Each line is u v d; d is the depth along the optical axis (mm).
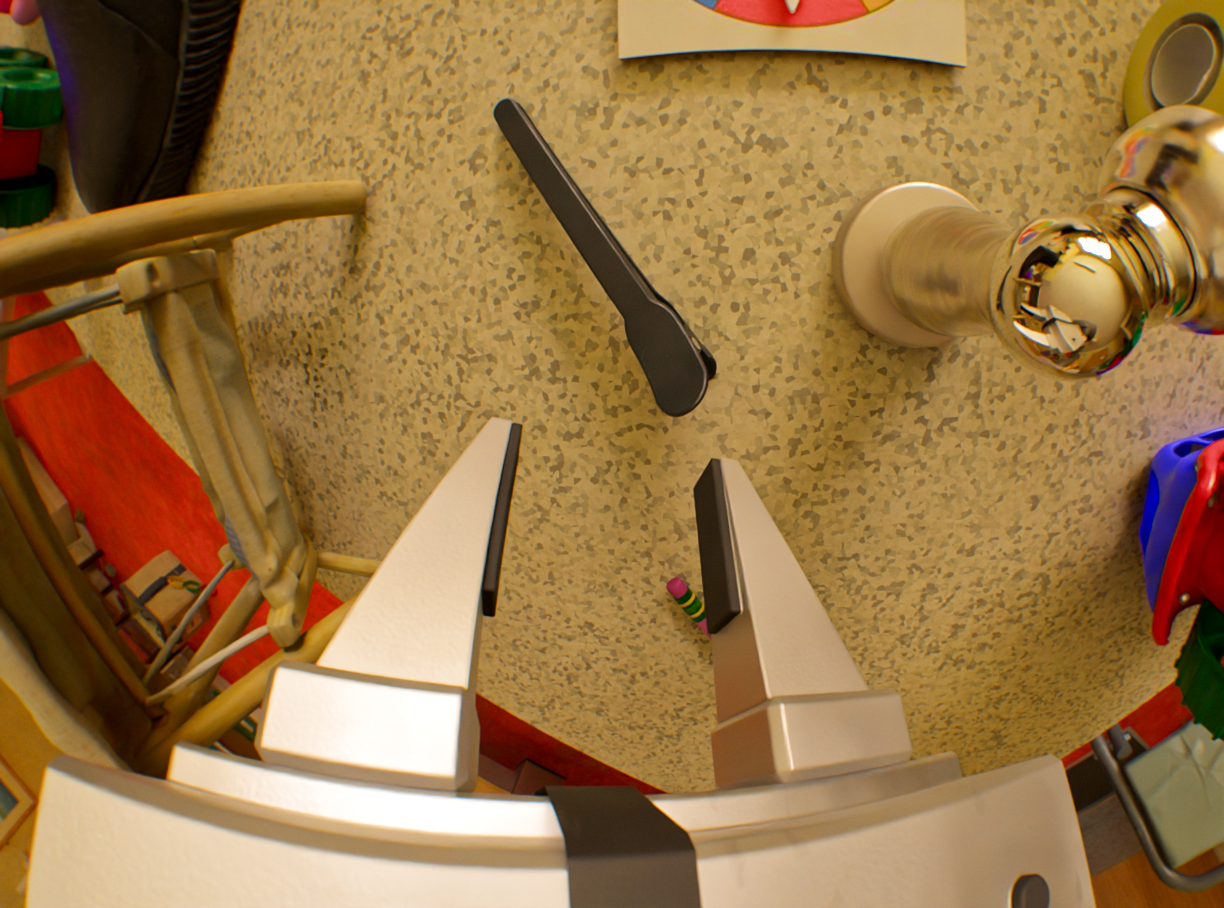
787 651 72
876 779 62
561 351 158
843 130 117
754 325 148
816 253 136
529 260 144
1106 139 103
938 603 191
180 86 91
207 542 1365
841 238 125
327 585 232
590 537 193
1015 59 98
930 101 109
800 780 59
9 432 60
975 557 179
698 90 116
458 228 140
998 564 180
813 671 71
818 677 70
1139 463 152
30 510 58
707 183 129
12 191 85
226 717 109
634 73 114
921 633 200
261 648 1645
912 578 187
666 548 191
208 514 1287
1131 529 165
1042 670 206
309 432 184
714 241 137
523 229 139
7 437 59
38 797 839
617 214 135
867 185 124
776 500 176
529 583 209
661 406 130
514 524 194
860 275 126
